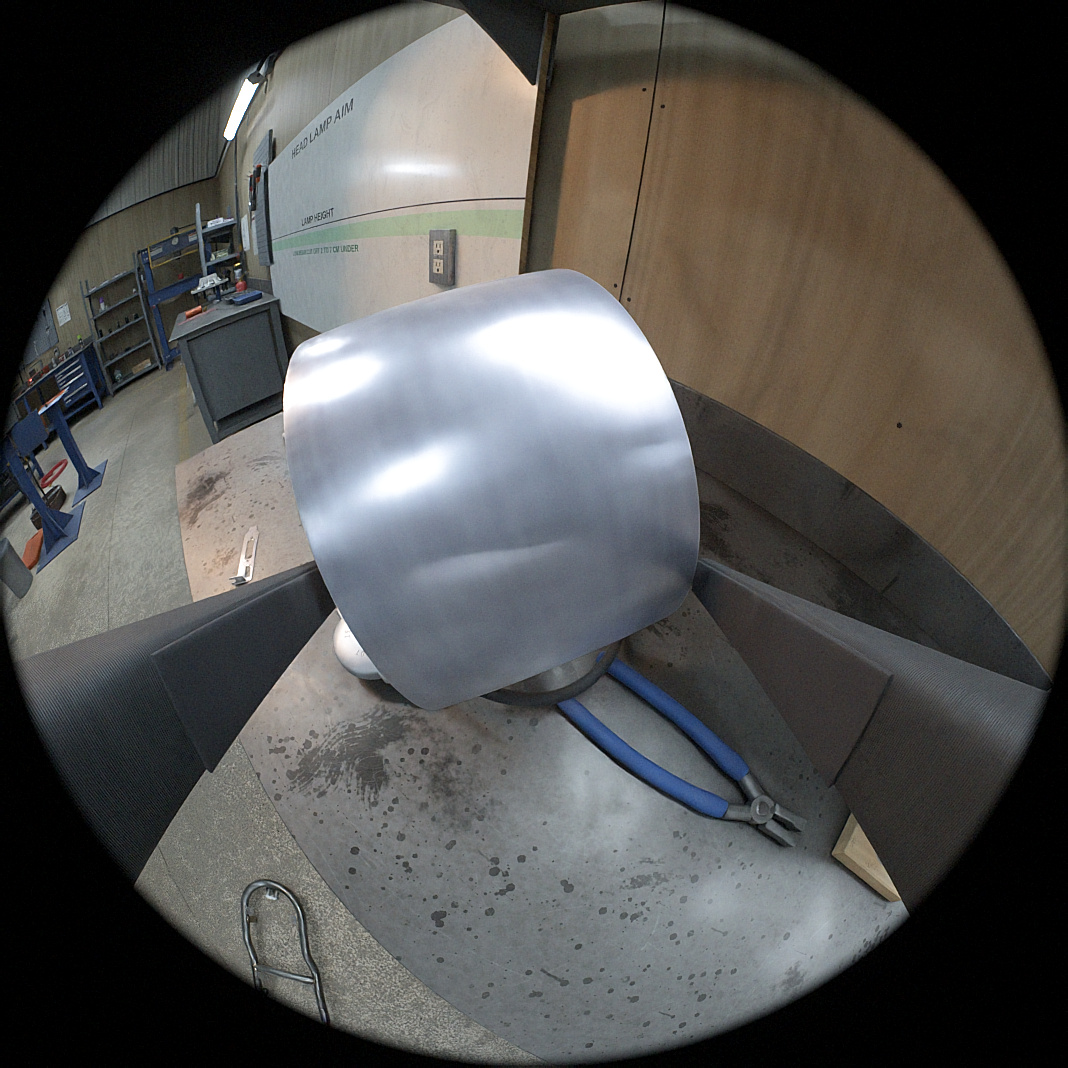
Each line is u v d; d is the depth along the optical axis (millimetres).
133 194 1352
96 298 1829
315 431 65
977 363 170
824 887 131
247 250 1907
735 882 152
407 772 204
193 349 1318
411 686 82
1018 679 172
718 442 446
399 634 72
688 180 299
